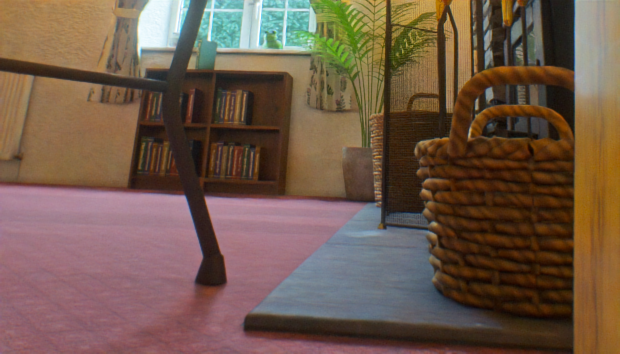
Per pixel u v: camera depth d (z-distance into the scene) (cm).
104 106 368.7
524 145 52.6
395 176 210.1
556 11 139.0
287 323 47.5
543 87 136.1
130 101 368.1
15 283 61.6
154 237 106.7
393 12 348.2
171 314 51.3
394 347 44.3
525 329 46.4
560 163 51.9
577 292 10.5
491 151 53.8
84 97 371.8
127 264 76.3
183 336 44.8
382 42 366.3
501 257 52.4
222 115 341.6
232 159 333.2
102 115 367.0
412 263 79.5
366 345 44.5
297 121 355.3
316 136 351.6
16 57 384.2
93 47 381.7
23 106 364.7
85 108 369.4
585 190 10.6
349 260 79.8
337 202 274.3
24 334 43.6
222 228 129.1
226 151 334.9
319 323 47.3
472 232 54.7
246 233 120.8
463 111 54.6
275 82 362.4
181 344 42.7
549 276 50.8
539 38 140.7
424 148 61.4
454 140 54.7
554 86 134.2
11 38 388.9
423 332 46.4
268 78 359.6
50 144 364.1
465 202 55.3
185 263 79.1
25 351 39.7
